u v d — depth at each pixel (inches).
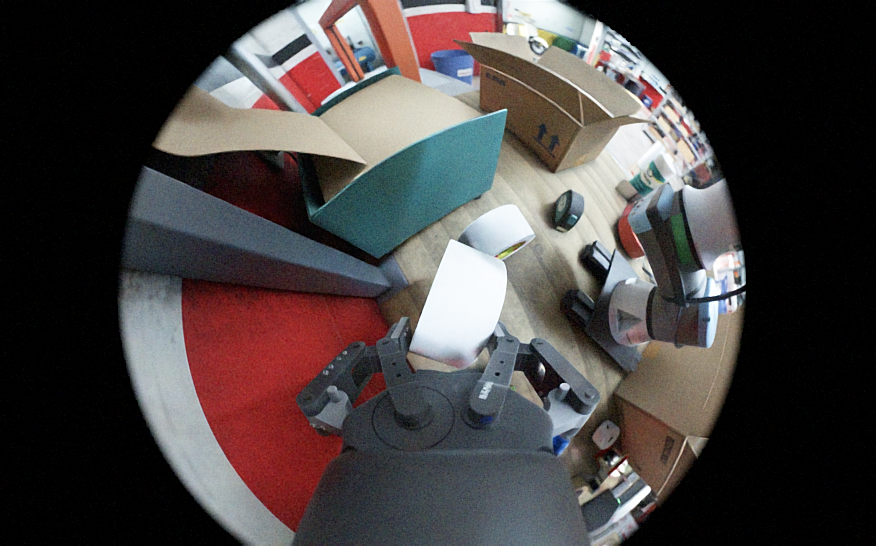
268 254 3.55
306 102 27.07
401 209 8.66
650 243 3.67
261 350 3.50
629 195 9.06
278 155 7.46
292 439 2.71
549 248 11.47
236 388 2.13
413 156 5.75
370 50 43.41
